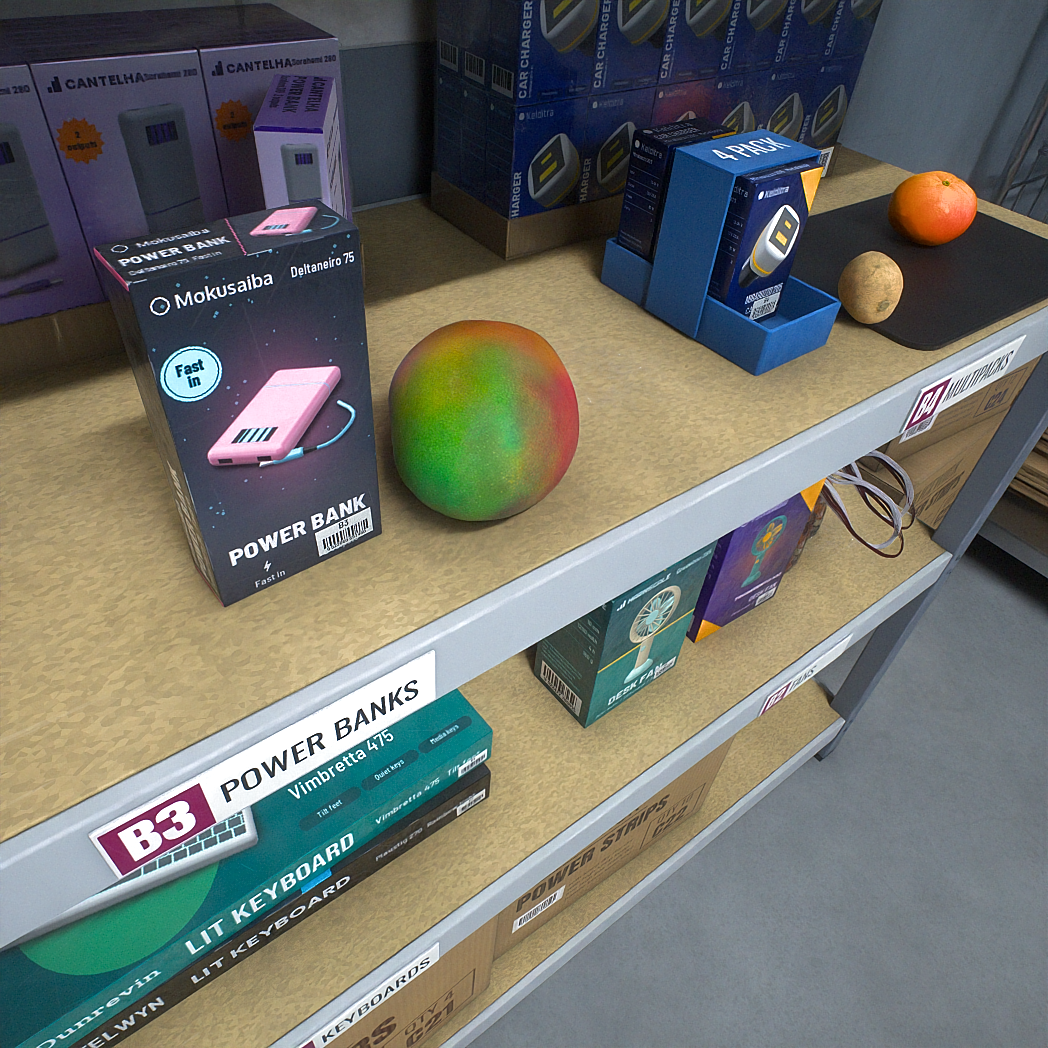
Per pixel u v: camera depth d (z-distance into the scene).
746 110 0.707
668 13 0.595
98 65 0.410
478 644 0.383
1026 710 1.433
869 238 0.714
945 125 1.233
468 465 0.357
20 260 0.441
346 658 0.344
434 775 0.631
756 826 1.234
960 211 0.673
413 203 0.707
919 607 1.054
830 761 1.327
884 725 1.387
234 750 0.313
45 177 0.425
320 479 0.351
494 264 0.631
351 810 0.595
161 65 0.427
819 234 0.712
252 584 0.362
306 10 0.583
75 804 0.290
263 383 0.303
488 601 0.374
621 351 0.548
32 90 0.400
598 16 0.560
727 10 0.626
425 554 0.393
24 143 0.411
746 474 0.459
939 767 1.334
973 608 1.609
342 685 0.334
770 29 0.666
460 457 0.357
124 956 0.512
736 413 0.503
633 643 0.712
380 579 0.379
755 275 0.542
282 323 0.293
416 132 0.693
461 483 0.358
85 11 0.505
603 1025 1.021
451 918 0.629
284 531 0.355
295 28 0.481
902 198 0.689
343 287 0.301
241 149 0.477
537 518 0.418
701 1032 1.023
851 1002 1.062
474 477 0.358
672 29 0.604
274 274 0.279
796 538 0.836
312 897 0.605
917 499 1.167
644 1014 1.033
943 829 1.253
